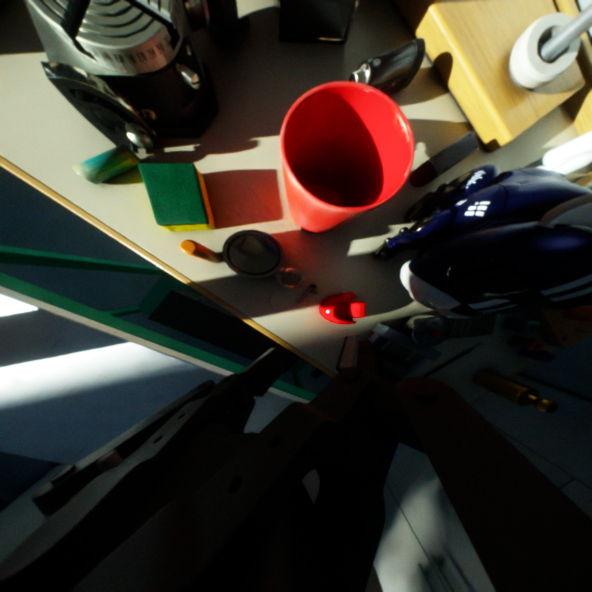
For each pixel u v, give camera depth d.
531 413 0.829
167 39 0.114
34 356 0.206
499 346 0.296
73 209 0.176
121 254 0.837
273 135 0.183
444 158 0.182
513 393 0.254
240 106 0.174
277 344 0.714
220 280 0.211
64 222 0.778
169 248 0.196
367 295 0.242
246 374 0.089
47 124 0.159
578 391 0.766
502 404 0.916
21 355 0.204
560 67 0.165
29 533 0.722
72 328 0.204
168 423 0.054
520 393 0.249
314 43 0.169
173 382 0.237
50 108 0.157
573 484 0.630
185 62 0.129
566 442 0.708
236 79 0.168
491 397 0.967
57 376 0.215
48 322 0.199
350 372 0.050
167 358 0.228
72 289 0.846
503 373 0.314
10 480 1.048
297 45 0.168
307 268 0.222
